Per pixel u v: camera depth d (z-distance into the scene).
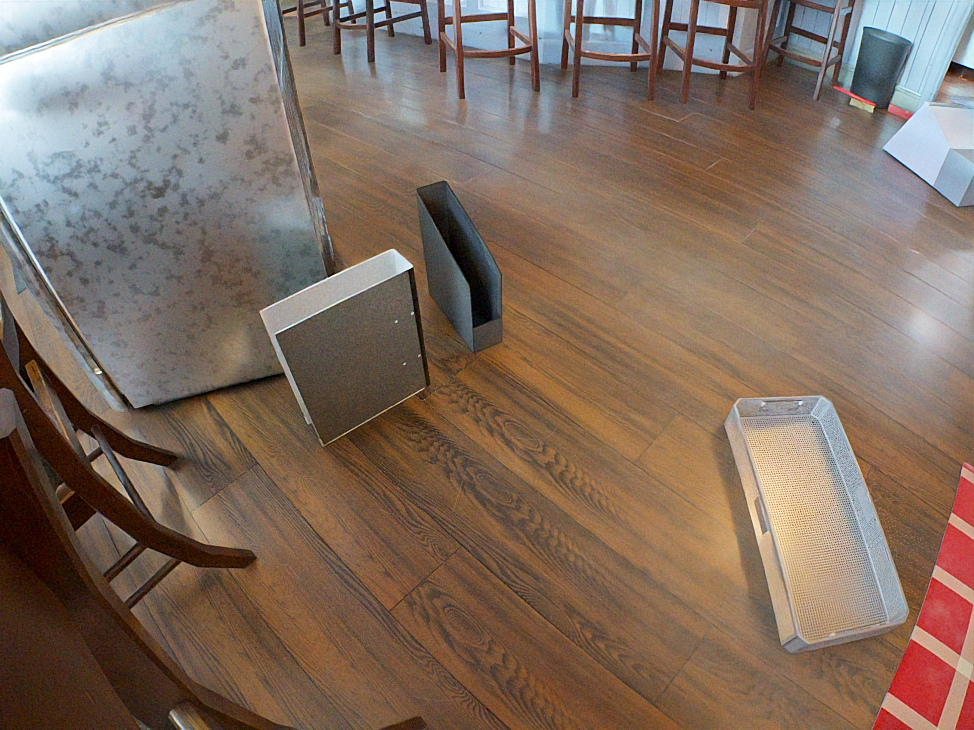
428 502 1.075
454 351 1.353
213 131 0.832
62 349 1.414
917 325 1.375
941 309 1.423
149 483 1.105
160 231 0.925
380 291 1.012
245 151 0.879
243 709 0.362
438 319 1.433
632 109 2.384
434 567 0.981
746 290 1.485
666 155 2.054
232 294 1.079
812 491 1.043
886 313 1.412
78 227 0.851
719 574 0.941
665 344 1.348
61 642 0.129
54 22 0.610
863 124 2.453
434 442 1.172
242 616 0.911
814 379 1.252
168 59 0.717
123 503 0.684
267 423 1.217
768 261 1.578
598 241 1.651
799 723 0.732
